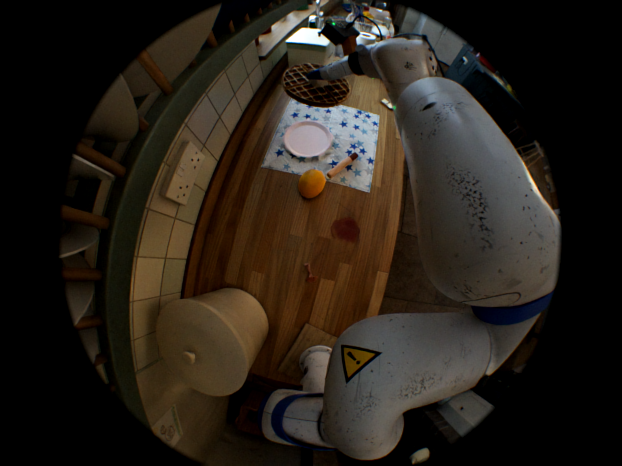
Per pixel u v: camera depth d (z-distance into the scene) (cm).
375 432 6.1
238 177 59.0
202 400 63.6
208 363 28.1
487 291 5.0
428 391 7.3
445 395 7.6
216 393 27.9
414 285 143.6
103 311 7.6
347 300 54.4
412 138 9.6
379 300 54.4
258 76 52.8
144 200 11.1
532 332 124.7
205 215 53.3
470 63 97.9
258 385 132.1
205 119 38.7
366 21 72.8
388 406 6.8
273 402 17.8
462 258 5.6
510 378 92.4
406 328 10.1
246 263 55.7
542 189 162.3
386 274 55.4
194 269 52.8
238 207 57.8
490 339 8.6
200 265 55.5
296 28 51.7
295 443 12.4
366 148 60.4
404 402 7.0
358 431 6.3
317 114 62.2
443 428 78.0
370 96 64.2
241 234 56.7
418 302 142.1
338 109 62.6
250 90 53.0
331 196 58.2
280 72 65.4
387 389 7.3
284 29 49.1
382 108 63.3
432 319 11.0
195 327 29.2
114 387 6.3
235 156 60.1
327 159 59.7
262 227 57.0
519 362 122.0
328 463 59.2
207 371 27.9
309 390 32.6
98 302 7.6
